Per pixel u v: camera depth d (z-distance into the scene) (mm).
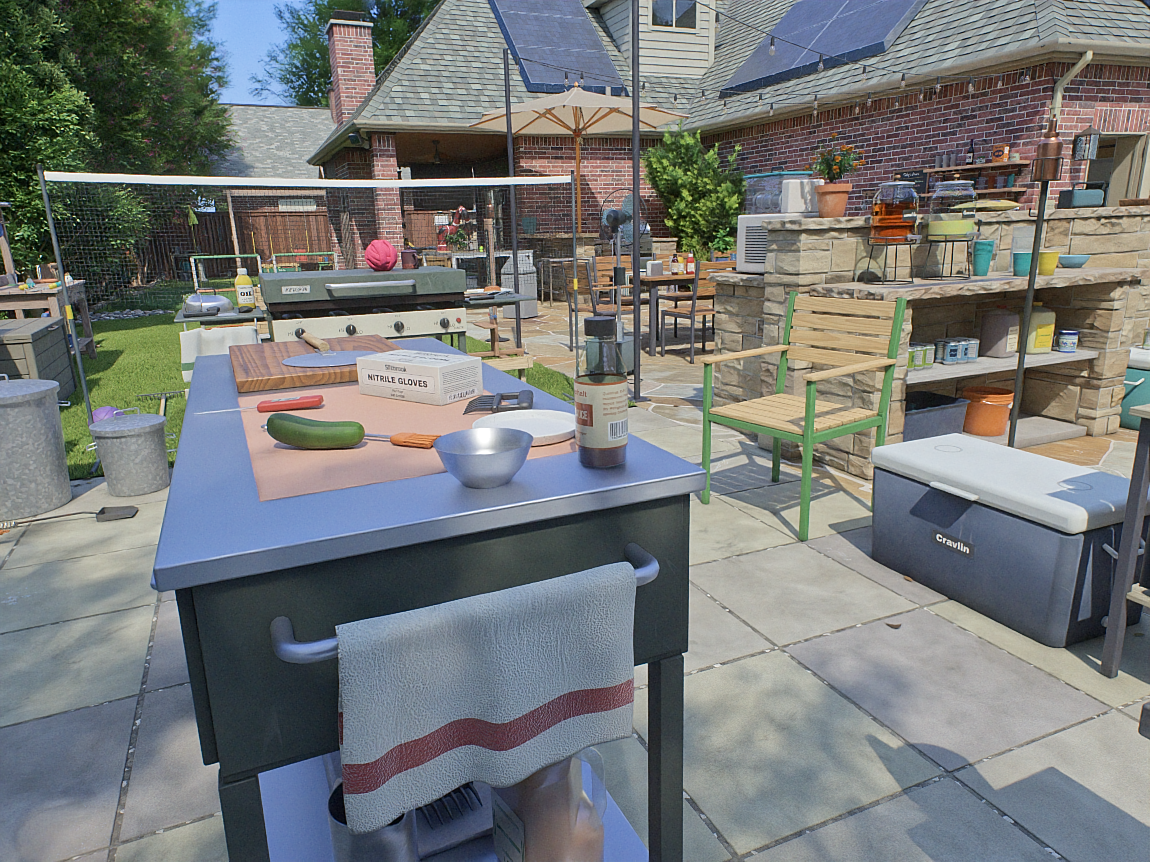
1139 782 1725
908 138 10231
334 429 1157
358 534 856
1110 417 4329
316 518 896
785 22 13760
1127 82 8972
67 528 3386
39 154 9281
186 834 1645
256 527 874
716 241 7804
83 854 1611
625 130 13881
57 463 3620
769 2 15540
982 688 2066
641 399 5505
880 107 10585
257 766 885
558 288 13037
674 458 1085
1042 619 2252
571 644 917
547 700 912
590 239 12222
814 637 2337
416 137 13774
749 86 13130
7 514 3490
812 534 3088
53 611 2640
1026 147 8801
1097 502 2182
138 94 13825
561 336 8831
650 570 950
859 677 2124
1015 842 1568
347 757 821
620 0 15039
